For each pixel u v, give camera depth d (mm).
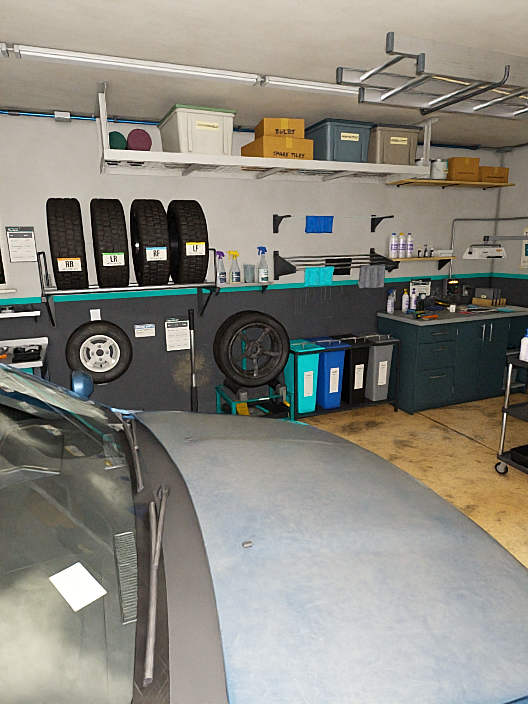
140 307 3683
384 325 4473
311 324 4306
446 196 4579
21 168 3181
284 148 3184
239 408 3877
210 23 1911
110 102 2940
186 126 2859
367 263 4071
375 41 2112
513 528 2551
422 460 3357
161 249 3017
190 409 4028
